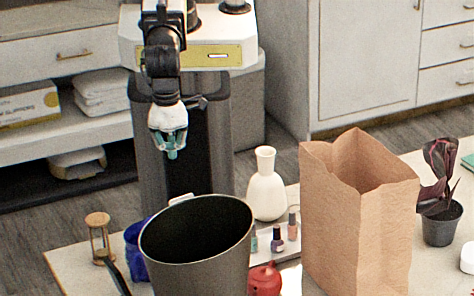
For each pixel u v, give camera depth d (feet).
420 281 7.905
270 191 8.176
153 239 6.720
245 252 6.687
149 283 7.619
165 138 9.477
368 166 7.569
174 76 7.002
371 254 7.156
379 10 13.638
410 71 14.549
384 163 7.363
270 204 8.217
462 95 15.504
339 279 7.400
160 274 6.377
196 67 8.288
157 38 7.053
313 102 13.843
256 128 14.085
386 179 7.402
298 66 13.762
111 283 7.584
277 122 14.918
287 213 8.533
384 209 7.057
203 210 6.982
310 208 7.469
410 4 13.887
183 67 8.265
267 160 8.064
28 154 12.217
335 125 14.291
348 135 7.494
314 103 13.863
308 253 7.706
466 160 9.348
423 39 14.362
